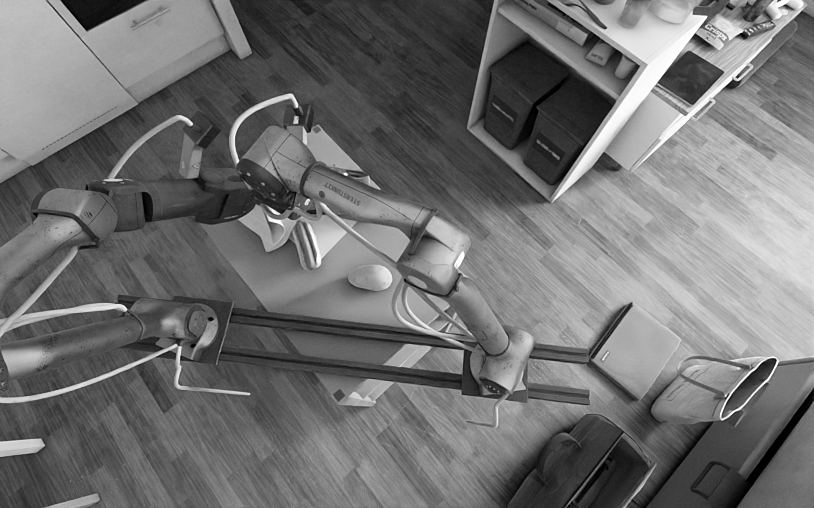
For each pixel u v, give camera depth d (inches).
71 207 19.80
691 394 58.47
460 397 65.67
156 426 64.08
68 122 78.30
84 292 72.00
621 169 81.27
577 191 79.44
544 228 76.56
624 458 61.41
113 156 82.32
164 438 63.46
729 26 65.39
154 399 65.54
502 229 76.48
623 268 73.68
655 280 72.85
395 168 81.33
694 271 73.47
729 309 70.94
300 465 62.10
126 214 23.24
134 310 28.72
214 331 33.08
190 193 26.38
